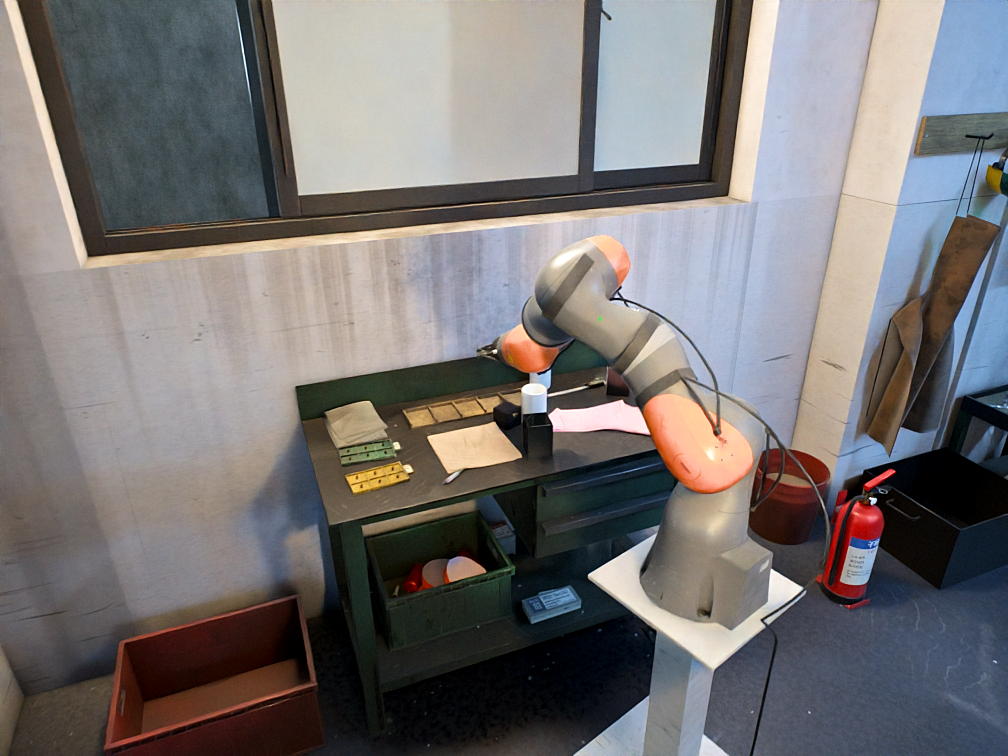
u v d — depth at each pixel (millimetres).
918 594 2545
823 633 2378
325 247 1955
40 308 1749
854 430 2794
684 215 2367
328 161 1998
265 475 2169
